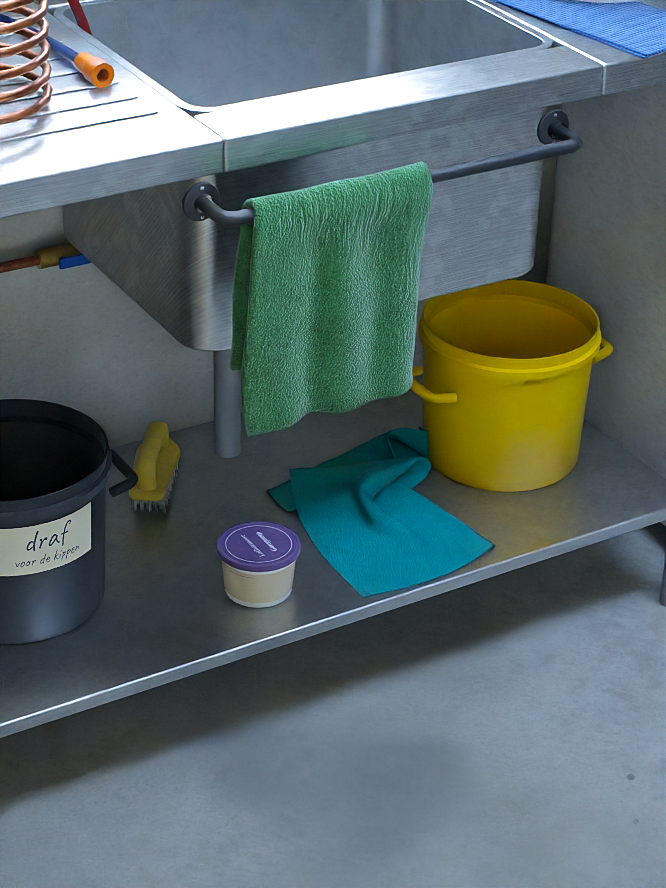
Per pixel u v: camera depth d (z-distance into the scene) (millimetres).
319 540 2735
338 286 2183
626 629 2885
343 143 2205
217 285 2302
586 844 2493
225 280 2303
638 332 2982
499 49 2505
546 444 2824
